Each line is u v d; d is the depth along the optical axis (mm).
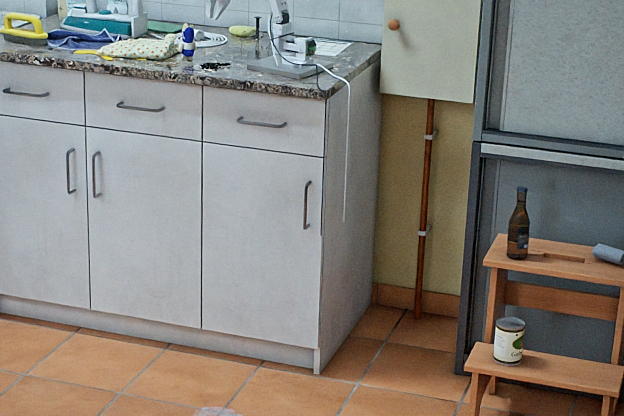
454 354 4053
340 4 4091
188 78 3675
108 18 4029
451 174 4165
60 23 4214
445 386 3854
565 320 3785
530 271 3482
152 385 3799
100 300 4030
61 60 3783
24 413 3622
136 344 4044
